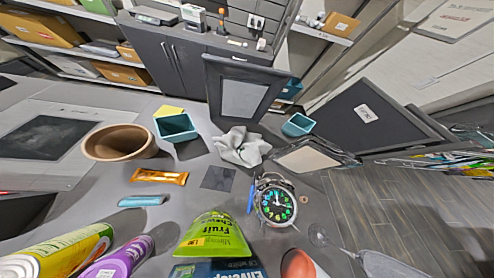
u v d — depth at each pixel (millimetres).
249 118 408
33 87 344
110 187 246
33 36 977
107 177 255
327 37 859
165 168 290
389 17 949
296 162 291
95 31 1142
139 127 246
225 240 157
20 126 278
